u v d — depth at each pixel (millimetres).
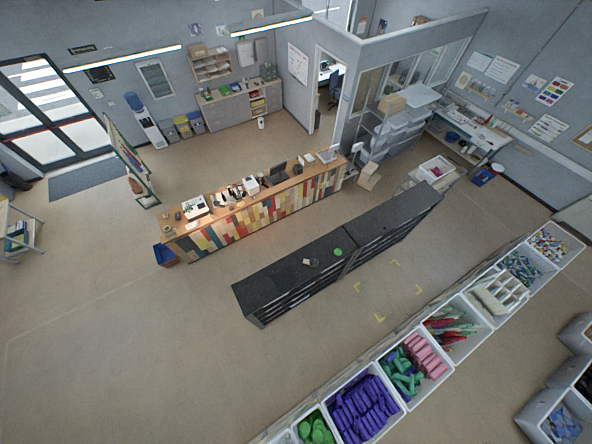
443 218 4783
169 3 4221
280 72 6131
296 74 5467
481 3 4455
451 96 5589
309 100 5490
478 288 3073
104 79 4547
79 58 2311
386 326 3662
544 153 4565
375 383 2588
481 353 3469
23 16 3511
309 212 4841
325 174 4296
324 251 2786
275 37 5586
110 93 4764
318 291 3826
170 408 3095
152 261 4226
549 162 4601
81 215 4760
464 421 3045
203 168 5511
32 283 3992
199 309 3781
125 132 5467
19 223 4301
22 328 3609
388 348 2890
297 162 4362
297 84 5647
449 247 4423
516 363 3403
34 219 4455
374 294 3932
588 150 4069
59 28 3778
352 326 3658
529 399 3175
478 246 4439
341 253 2765
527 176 5014
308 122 5992
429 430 2994
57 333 3575
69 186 5170
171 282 4019
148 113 5106
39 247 4362
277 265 2685
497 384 3264
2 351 3439
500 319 3730
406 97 4564
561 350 3498
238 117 6195
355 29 6553
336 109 6864
